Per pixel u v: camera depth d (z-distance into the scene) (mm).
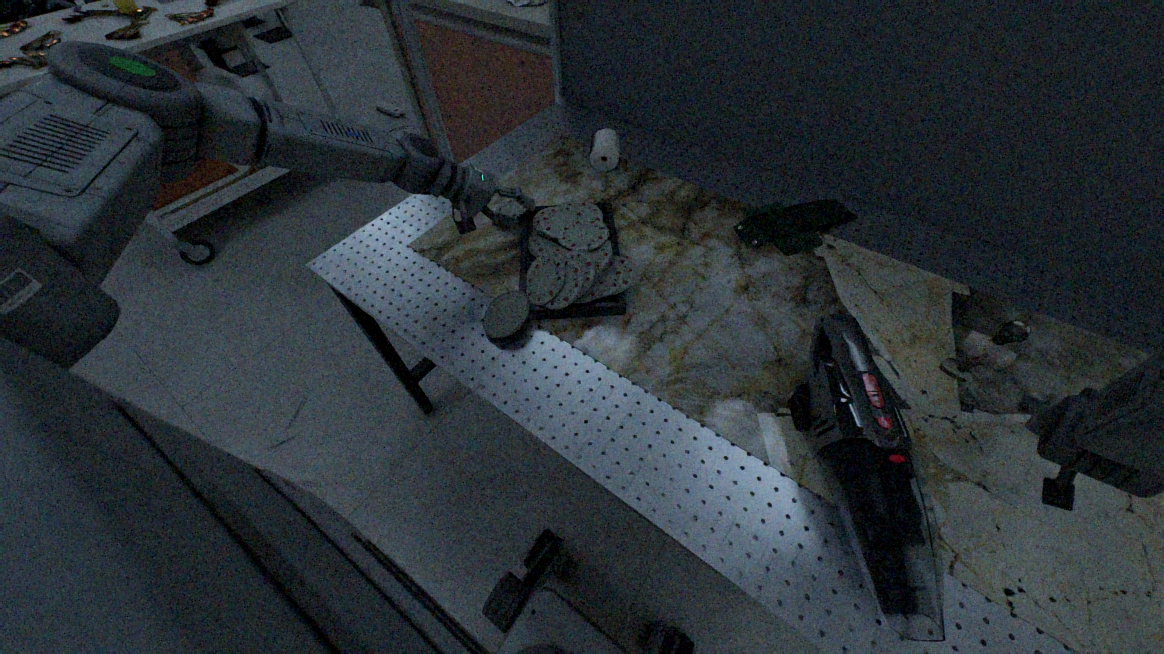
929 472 595
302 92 3013
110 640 57
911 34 742
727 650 1042
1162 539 537
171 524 84
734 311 780
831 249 874
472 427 1418
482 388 696
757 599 510
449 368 721
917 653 475
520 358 730
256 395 1513
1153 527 545
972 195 840
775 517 565
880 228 912
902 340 732
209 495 109
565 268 749
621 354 729
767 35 872
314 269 878
